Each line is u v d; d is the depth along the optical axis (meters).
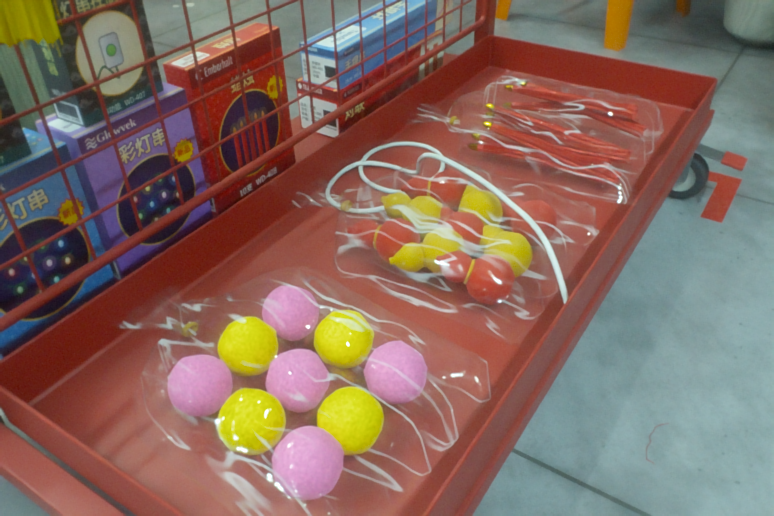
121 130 0.594
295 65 1.441
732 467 0.634
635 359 0.746
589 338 0.773
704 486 0.619
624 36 1.465
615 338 0.772
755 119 1.198
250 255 0.695
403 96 0.884
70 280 0.551
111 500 0.620
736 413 0.684
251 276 0.668
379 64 0.903
